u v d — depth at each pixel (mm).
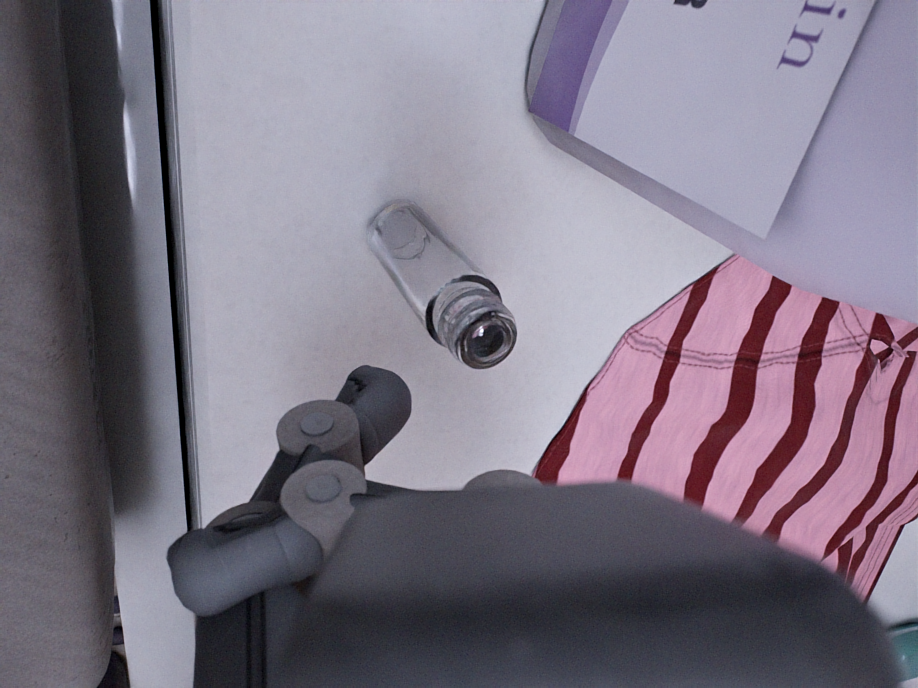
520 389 286
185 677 463
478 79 227
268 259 229
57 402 246
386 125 223
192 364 240
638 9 176
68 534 265
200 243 220
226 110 206
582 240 266
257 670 107
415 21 213
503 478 125
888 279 126
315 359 250
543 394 291
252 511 131
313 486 124
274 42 202
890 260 123
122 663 1426
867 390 342
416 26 213
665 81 165
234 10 196
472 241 251
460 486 297
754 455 332
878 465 359
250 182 217
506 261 259
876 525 415
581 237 265
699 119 154
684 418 317
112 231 333
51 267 231
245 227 222
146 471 391
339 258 237
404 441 278
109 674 1380
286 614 116
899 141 117
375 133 223
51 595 268
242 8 196
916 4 117
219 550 115
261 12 198
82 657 290
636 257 277
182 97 203
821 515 372
